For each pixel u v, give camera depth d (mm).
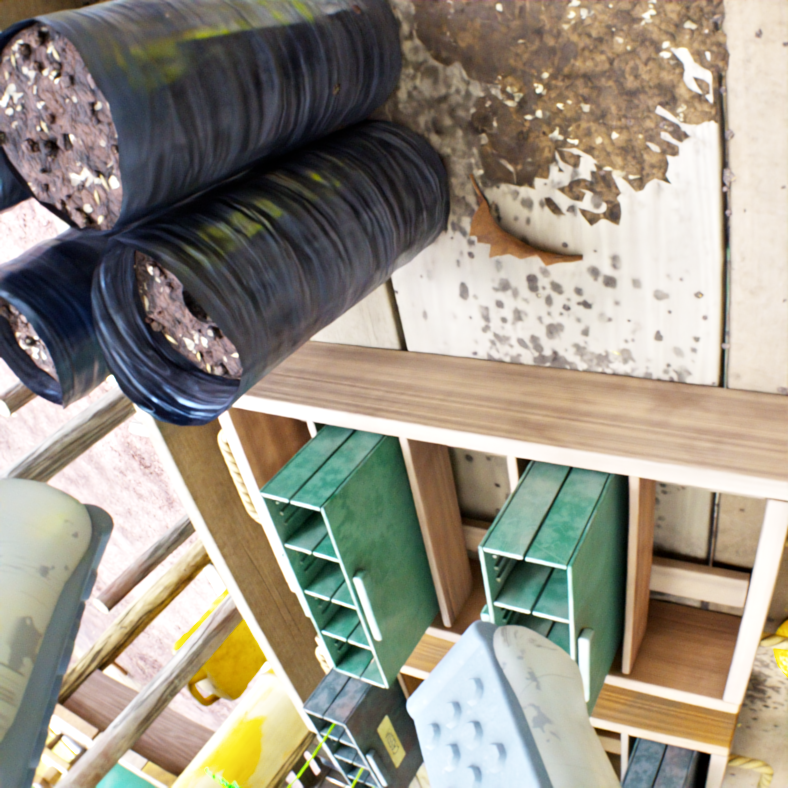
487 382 403
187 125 221
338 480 372
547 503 331
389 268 331
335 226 290
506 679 66
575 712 65
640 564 378
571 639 323
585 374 394
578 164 332
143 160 212
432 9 313
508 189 357
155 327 300
